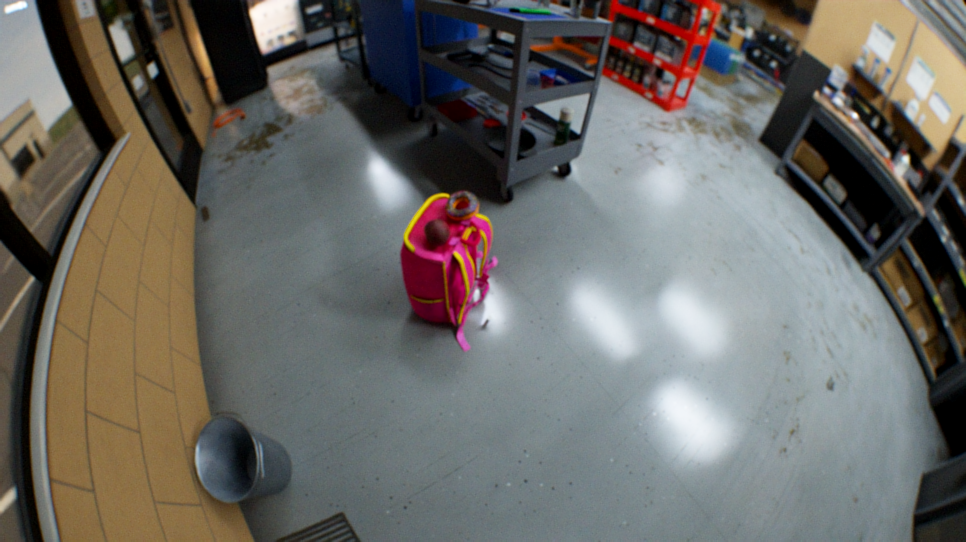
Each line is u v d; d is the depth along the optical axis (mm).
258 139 1963
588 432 930
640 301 1217
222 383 960
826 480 632
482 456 892
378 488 818
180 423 672
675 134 2091
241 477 731
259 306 1166
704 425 908
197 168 1726
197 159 1764
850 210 1434
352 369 1042
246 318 1130
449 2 1009
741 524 653
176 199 1264
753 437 848
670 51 1990
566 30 890
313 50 3398
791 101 1773
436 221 868
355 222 1436
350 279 1255
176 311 957
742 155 2067
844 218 1445
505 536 743
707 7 1470
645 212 1525
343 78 2557
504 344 1113
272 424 900
